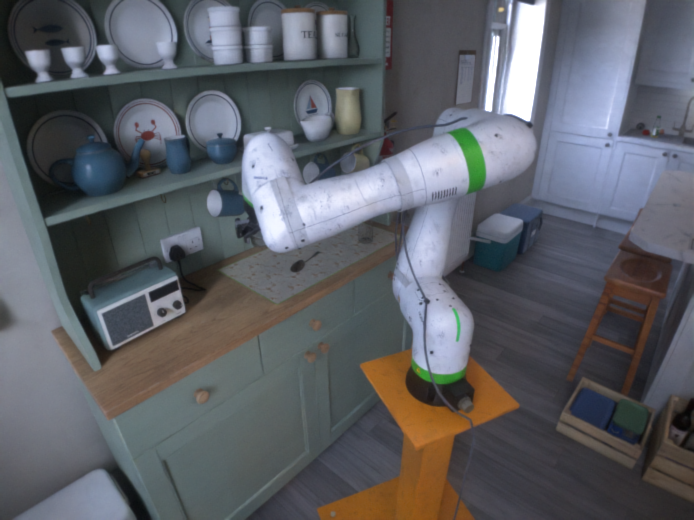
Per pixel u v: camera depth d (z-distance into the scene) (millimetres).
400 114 2148
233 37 1104
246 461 1353
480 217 3389
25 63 889
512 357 2315
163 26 1114
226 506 1346
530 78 3444
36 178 1009
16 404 1154
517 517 1490
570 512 1490
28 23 881
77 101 1026
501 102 3664
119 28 1034
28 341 1137
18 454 1194
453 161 709
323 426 1641
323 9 1510
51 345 1192
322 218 706
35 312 1131
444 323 876
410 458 1149
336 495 1605
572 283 3019
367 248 1610
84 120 1040
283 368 1339
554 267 3245
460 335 883
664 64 3292
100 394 935
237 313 1232
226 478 1302
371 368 1090
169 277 1144
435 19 2124
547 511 1502
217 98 1314
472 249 3414
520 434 1840
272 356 1280
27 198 826
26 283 1092
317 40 1419
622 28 3198
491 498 1568
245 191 822
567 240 3693
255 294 1326
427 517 1250
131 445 981
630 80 3303
